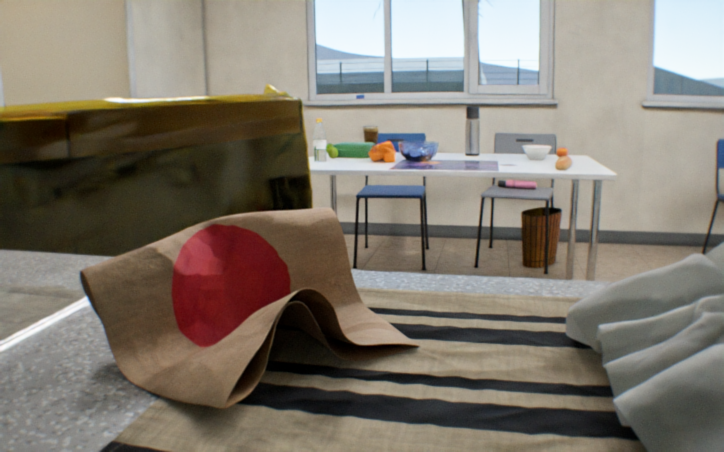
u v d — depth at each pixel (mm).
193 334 294
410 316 334
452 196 4190
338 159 2937
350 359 274
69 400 240
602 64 3744
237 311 317
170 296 285
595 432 209
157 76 3741
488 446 204
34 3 2614
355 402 239
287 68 4246
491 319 326
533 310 338
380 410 232
